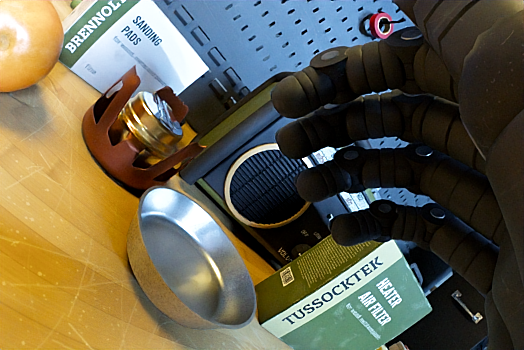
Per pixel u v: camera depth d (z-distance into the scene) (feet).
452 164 0.350
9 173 0.329
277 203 1.089
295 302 0.745
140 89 0.922
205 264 0.673
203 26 1.481
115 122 0.618
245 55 1.644
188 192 1.011
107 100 0.714
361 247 0.756
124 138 0.619
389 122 0.380
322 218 1.176
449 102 0.309
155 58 0.864
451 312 2.472
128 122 0.620
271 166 1.029
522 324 0.167
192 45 1.521
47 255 0.320
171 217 0.654
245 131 0.928
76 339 0.273
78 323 0.294
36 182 0.379
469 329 2.212
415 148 0.412
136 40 0.778
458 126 0.286
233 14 1.491
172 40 0.846
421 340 2.471
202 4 1.411
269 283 0.897
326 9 1.612
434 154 0.384
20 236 0.292
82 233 0.418
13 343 0.191
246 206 1.067
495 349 0.207
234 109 1.338
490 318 0.252
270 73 1.748
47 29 0.342
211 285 0.624
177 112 0.873
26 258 0.282
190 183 0.970
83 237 0.414
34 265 0.288
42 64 0.367
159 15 0.755
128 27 0.731
